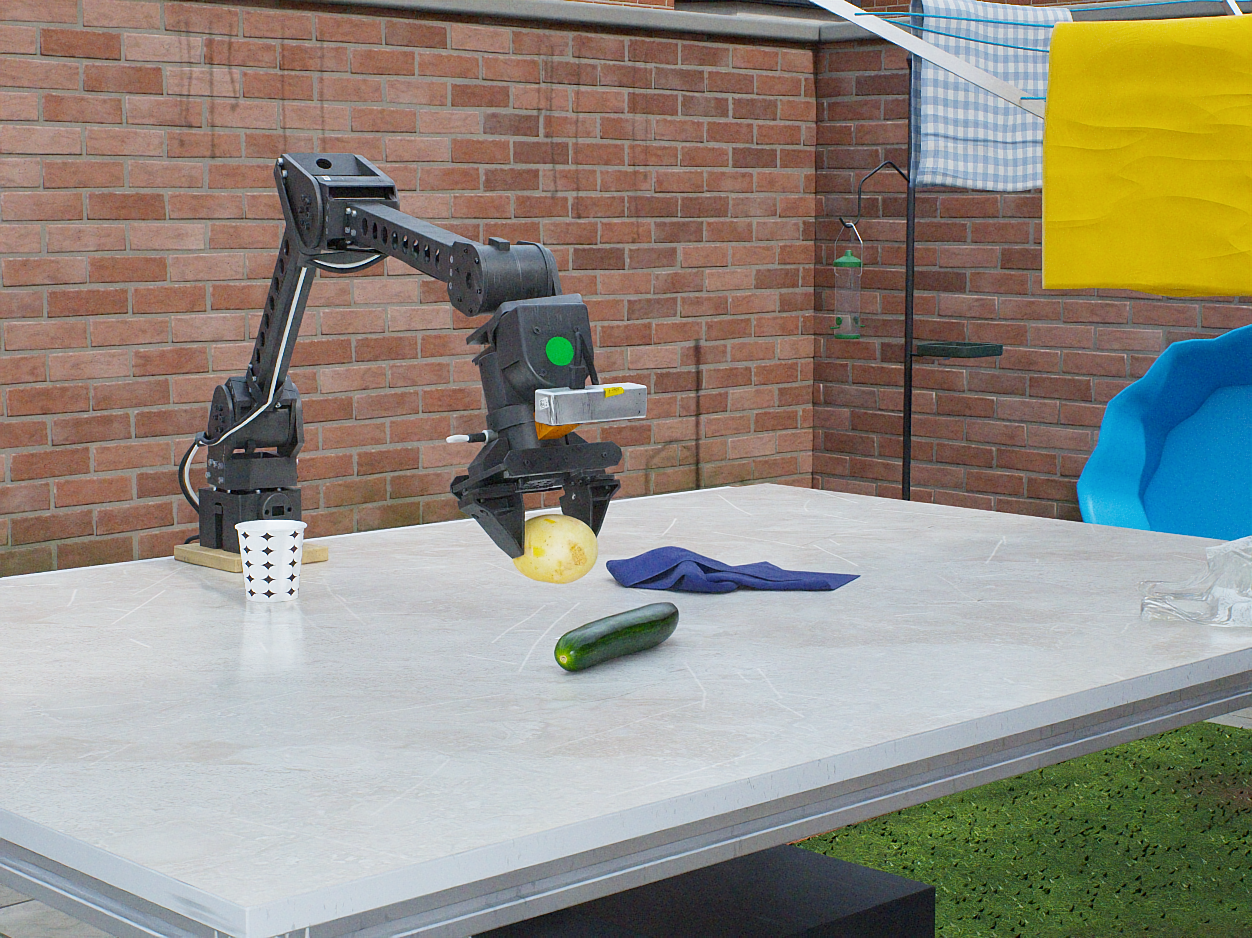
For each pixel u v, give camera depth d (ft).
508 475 5.648
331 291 18.720
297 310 7.640
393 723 5.649
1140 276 9.737
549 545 5.690
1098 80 9.809
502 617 7.100
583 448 5.766
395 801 4.911
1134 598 7.458
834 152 22.837
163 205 17.471
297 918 4.255
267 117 18.100
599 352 21.040
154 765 5.223
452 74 19.454
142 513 17.574
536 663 6.389
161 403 17.620
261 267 18.184
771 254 22.675
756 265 22.531
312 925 4.284
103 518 17.324
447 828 4.699
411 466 19.508
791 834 5.295
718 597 7.467
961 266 21.826
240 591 7.571
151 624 6.975
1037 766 5.978
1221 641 6.724
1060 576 7.897
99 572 7.958
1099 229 9.872
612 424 21.257
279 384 7.903
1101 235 9.868
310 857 4.489
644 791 4.997
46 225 16.758
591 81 20.648
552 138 20.376
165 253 17.529
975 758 5.788
